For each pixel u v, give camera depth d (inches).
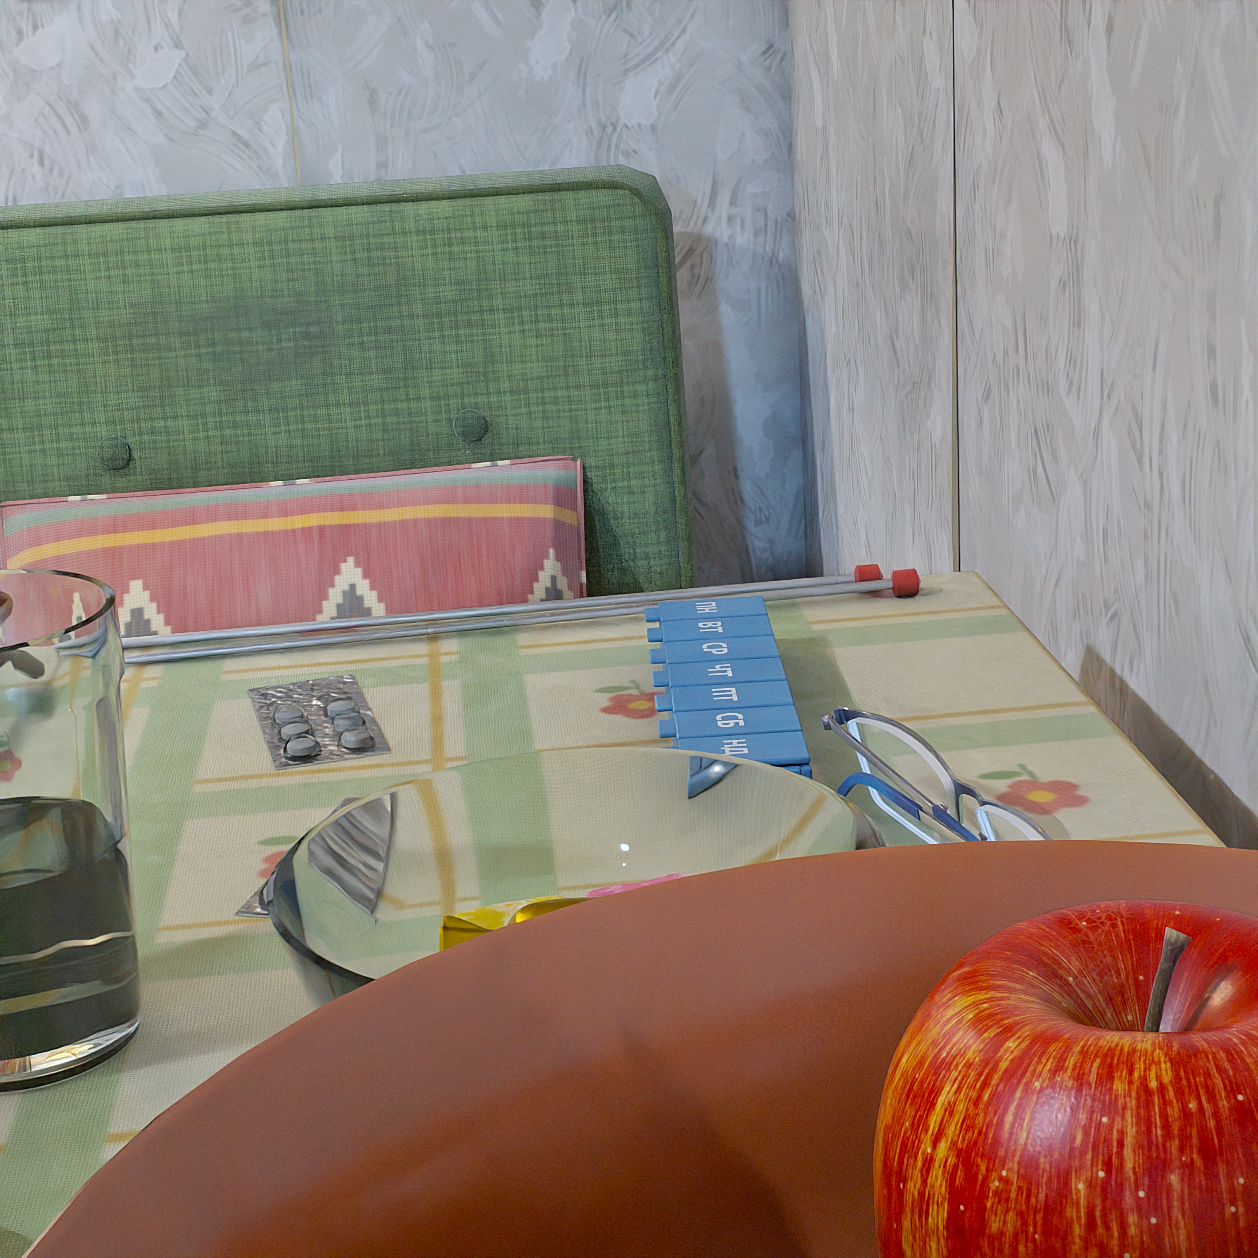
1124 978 11.54
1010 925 13.09
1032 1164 10.20
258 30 55.71
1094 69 31.54
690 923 12.85
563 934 12.51
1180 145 28.25
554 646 30.28
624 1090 12.66
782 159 58.02
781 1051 13.00
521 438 53.54
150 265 52.38
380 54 56.19
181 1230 10.47
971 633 29.80
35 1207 17.38
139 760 26.91
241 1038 19.89
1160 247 29.35
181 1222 10.49
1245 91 25.88
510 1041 12.30
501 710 27.90
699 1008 12.86
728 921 12.91
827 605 31.37
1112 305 31.62
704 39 56.88
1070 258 33.49
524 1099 12.33
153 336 52.54
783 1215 13.00
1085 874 13.03
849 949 13.07
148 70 55.73
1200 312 28.04
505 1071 12.27
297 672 29.83
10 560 51.71
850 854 13.09
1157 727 31.22
